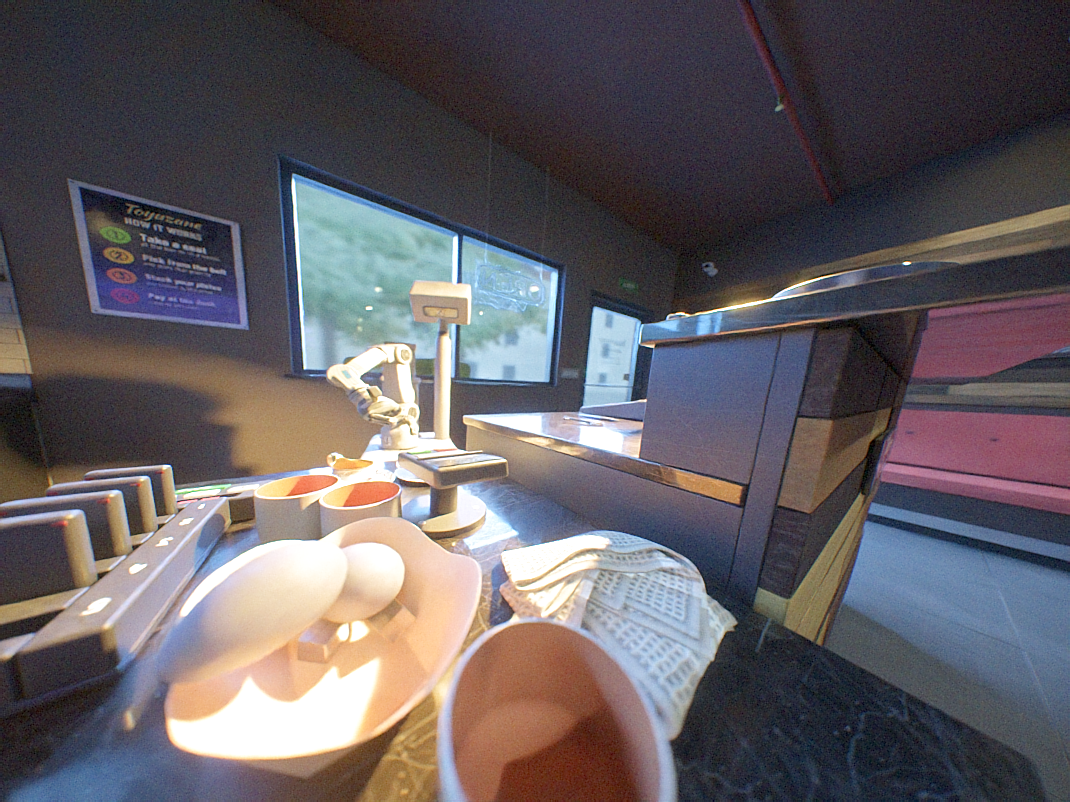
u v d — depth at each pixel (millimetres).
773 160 1681
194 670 112
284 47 1091
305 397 1318
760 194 1967
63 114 859
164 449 1095
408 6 1050
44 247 879
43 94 836
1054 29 1057
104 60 882
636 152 1656
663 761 87
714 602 210
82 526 180
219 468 1193
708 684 166
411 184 1411
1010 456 1424
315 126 1178
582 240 2099
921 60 1166
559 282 2101
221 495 343
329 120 1199
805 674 174
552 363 2201
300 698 151
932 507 1450
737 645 192
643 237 2486
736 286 2453
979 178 1526
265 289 1178
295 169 1198
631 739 112
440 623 183
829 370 189
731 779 125
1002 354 275
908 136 1502
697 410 258
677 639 177
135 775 120
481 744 133
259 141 1096
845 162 1679
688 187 1922
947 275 143
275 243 1171
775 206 2086
